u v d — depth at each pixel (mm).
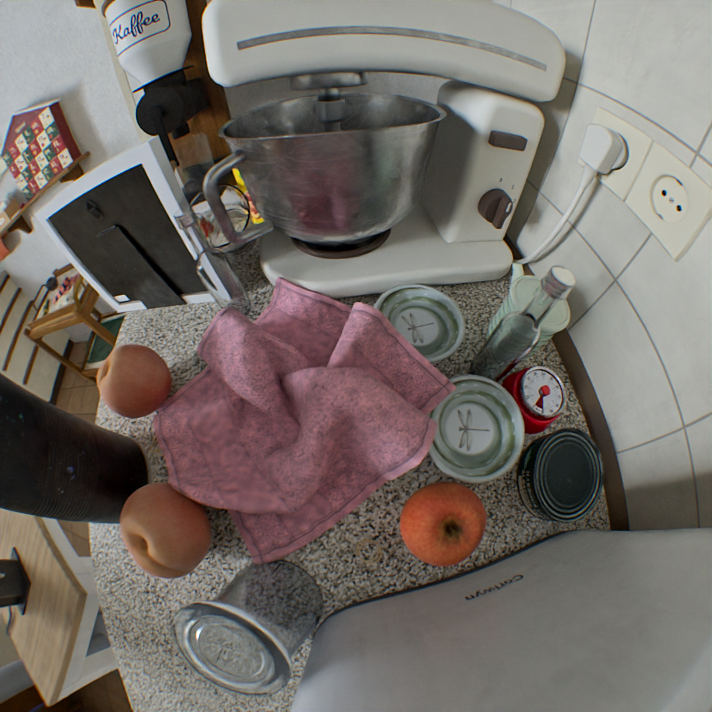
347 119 272
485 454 202
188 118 231
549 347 263
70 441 118
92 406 1147
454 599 115
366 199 196
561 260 242
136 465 185
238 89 258
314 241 248
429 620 98
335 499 194
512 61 111
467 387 229
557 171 207
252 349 217
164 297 291
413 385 227
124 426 226
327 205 196
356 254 288
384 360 239
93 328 726
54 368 1131
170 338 284
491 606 92
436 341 261
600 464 165
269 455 194
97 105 362
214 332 228
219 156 335
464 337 273
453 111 201
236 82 122
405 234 311
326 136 141
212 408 213
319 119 196
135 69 124
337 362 213
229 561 167
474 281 299
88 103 332
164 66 144
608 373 194
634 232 137
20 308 814
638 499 134
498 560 153
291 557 172
